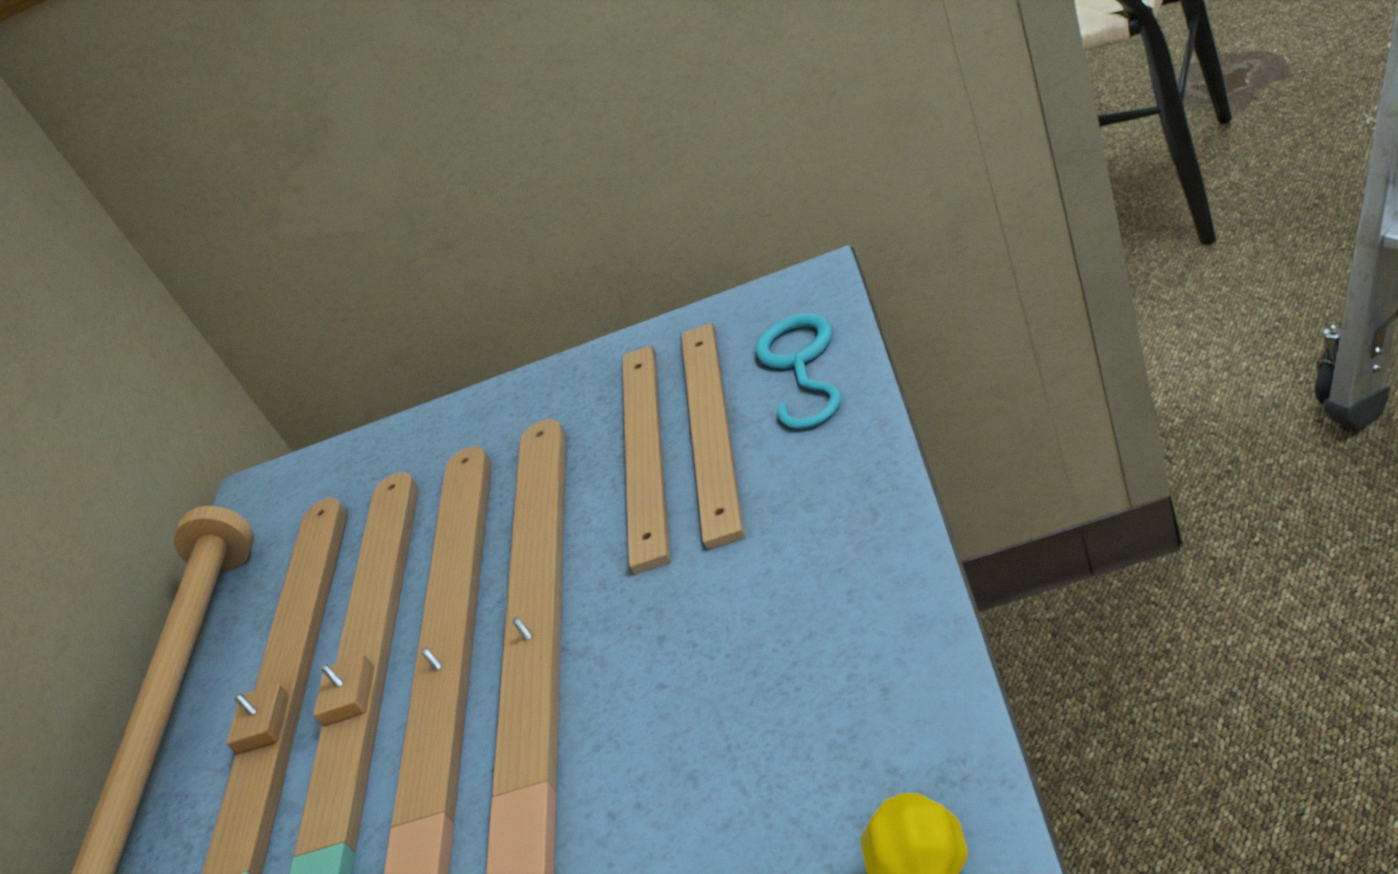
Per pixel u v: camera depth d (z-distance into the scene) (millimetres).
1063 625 1678
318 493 1202
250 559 1161
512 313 1407
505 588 985
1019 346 1478
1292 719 1455
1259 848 1359
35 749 964
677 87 1254
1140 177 2384
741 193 1331
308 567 1086
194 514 1125
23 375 1094
